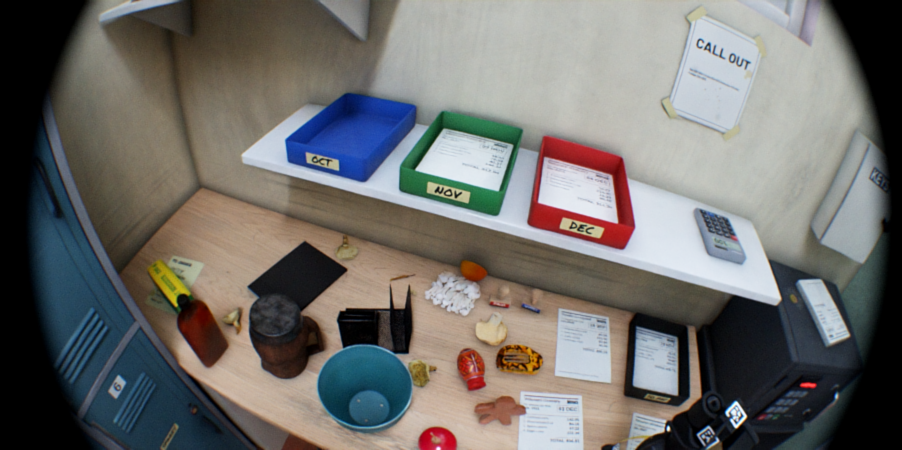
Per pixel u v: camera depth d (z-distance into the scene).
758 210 0.749
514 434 0.758
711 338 0.953
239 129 1.025
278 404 0.732
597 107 0.743
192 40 0.863
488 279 1.092
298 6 0.754
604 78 0.702
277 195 1.147
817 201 0.666
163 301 0.855
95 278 0.464
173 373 0.717
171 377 0.709
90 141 0.682
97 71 0.627
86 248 0.436
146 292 0.860
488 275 1.104
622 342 0.966
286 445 1.268
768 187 0.706
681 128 0.710
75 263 0.410
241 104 0.966
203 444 0.837
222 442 0.941
